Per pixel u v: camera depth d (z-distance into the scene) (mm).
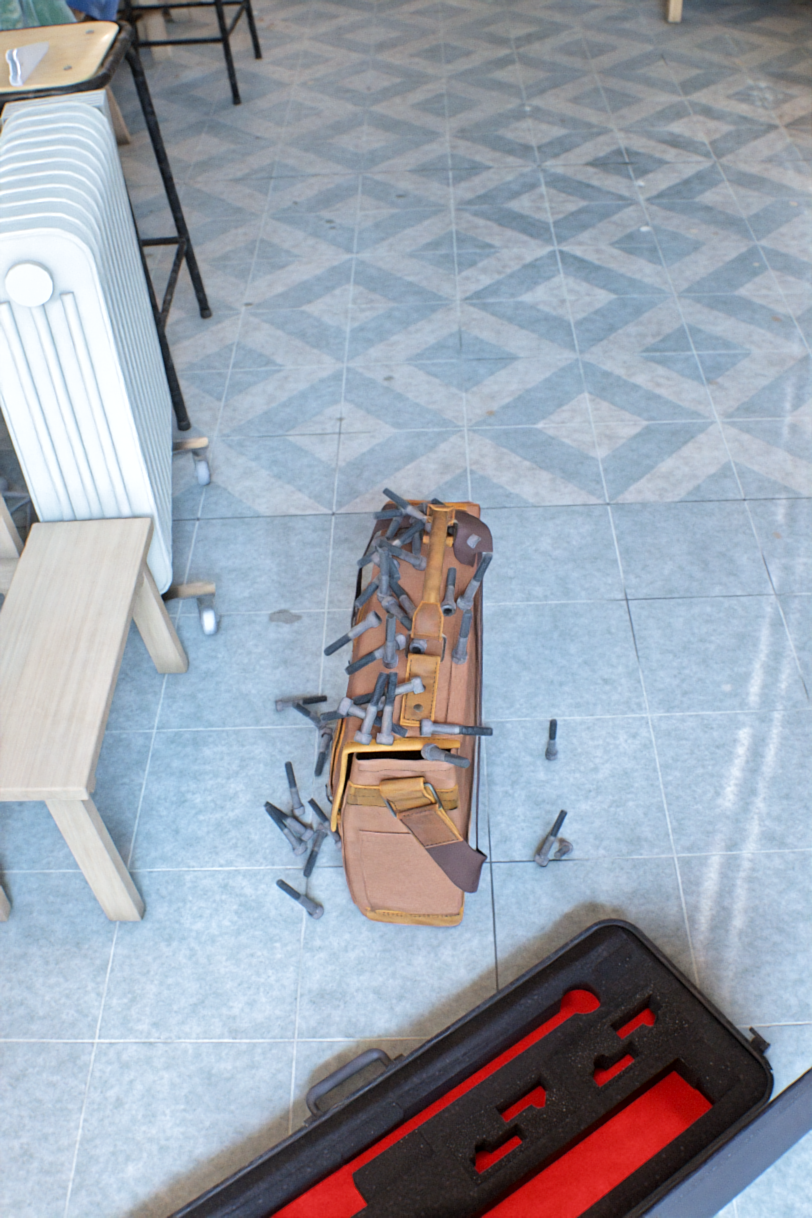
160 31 3416
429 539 1173
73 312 1259
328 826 1362
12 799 1139
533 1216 1048
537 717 1506
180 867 1362
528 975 1192
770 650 1572
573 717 1503
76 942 1293
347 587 1699
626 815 1389
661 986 1178
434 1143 1071
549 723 1498
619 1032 1178
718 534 1749
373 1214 1025
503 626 1628
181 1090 1163
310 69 3325
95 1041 1205
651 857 1344
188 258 2180
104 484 1433
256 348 2191
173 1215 1027
